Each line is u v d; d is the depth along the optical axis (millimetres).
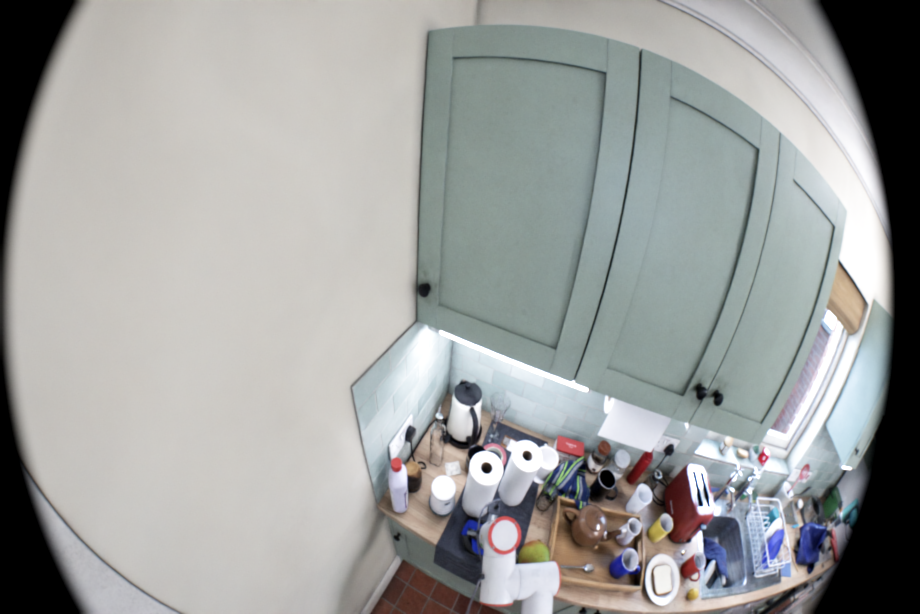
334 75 326
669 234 409
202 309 233
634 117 365
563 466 899
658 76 304
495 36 428
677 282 427
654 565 537
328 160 376
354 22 312
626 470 930
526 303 629
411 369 847
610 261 507
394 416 805
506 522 489
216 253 241
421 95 547
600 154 428
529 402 1100
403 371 797
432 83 531
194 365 228
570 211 507
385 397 725
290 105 279
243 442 314
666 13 358
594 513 681
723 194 309
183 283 202
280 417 389
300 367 421
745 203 278
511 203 563
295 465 436
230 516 279
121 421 115
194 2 90
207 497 238
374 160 477
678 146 339
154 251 157
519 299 635
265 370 348
